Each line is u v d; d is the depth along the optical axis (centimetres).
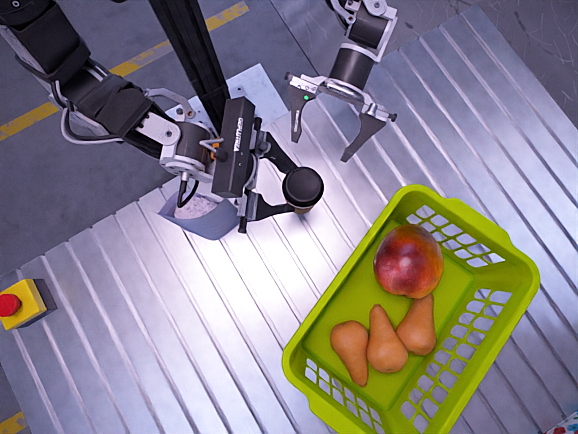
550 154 74.9
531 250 71.6
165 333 70.1
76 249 73.1
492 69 78.2
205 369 68.8
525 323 69.3
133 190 151.2
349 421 53.4
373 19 50.4
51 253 73.0
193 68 64.6
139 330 70.2
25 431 136.1
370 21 50.5
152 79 159.6
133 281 71.8
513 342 69.7
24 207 150.7
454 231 72.5
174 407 67.8
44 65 44.4
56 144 155.2
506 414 66.7
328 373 65.8
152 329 70.2
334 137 76.2
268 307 70.6
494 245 58.3
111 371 69.0
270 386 68.3
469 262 71.4
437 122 76.4
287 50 160.9
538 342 68.7
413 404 62.0
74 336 70.2
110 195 151.0
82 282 71.9
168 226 73.6
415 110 77.1
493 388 67.5
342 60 52.4
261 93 106.7
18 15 38.7
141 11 165.3
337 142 76.0
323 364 68.3
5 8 37.2
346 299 70.3
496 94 77.3
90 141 44.5
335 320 69.7
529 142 75.7
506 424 66.4
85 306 71.1
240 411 67.5
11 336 70.4
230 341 69.6
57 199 151.1
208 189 74.7
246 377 68.5
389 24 50.3
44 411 68.0
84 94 52.6
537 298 70.1
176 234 73.3
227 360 70.2
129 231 73.5
